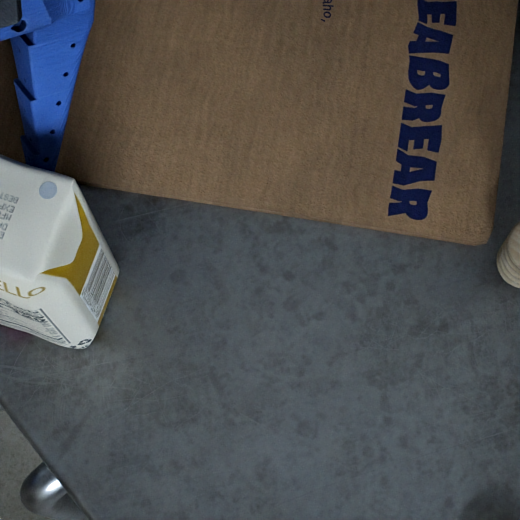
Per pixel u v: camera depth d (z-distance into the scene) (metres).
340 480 0.438
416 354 0.449
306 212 0.459
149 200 0.466
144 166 0.465
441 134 0.466
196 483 0.438
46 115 0.380
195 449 0.441
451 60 0.474
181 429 0.443
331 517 0.435
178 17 0.480
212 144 0.467
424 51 0.475
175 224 0.463
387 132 0.467
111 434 0.443
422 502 0.435
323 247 0.460
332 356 0.449
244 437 0.442
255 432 0.443
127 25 0.480
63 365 0.450
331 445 0.441
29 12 0.343
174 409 0.445
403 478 0.438
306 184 0.462
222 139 0.467
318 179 0.462
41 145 0.386
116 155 0.466
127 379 0.448
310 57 0.474
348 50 0.475
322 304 0.454
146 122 0.469
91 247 0.387
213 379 0.448
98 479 0.439
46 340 0.452
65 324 0.408
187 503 0.437
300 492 0.437
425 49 0.475
